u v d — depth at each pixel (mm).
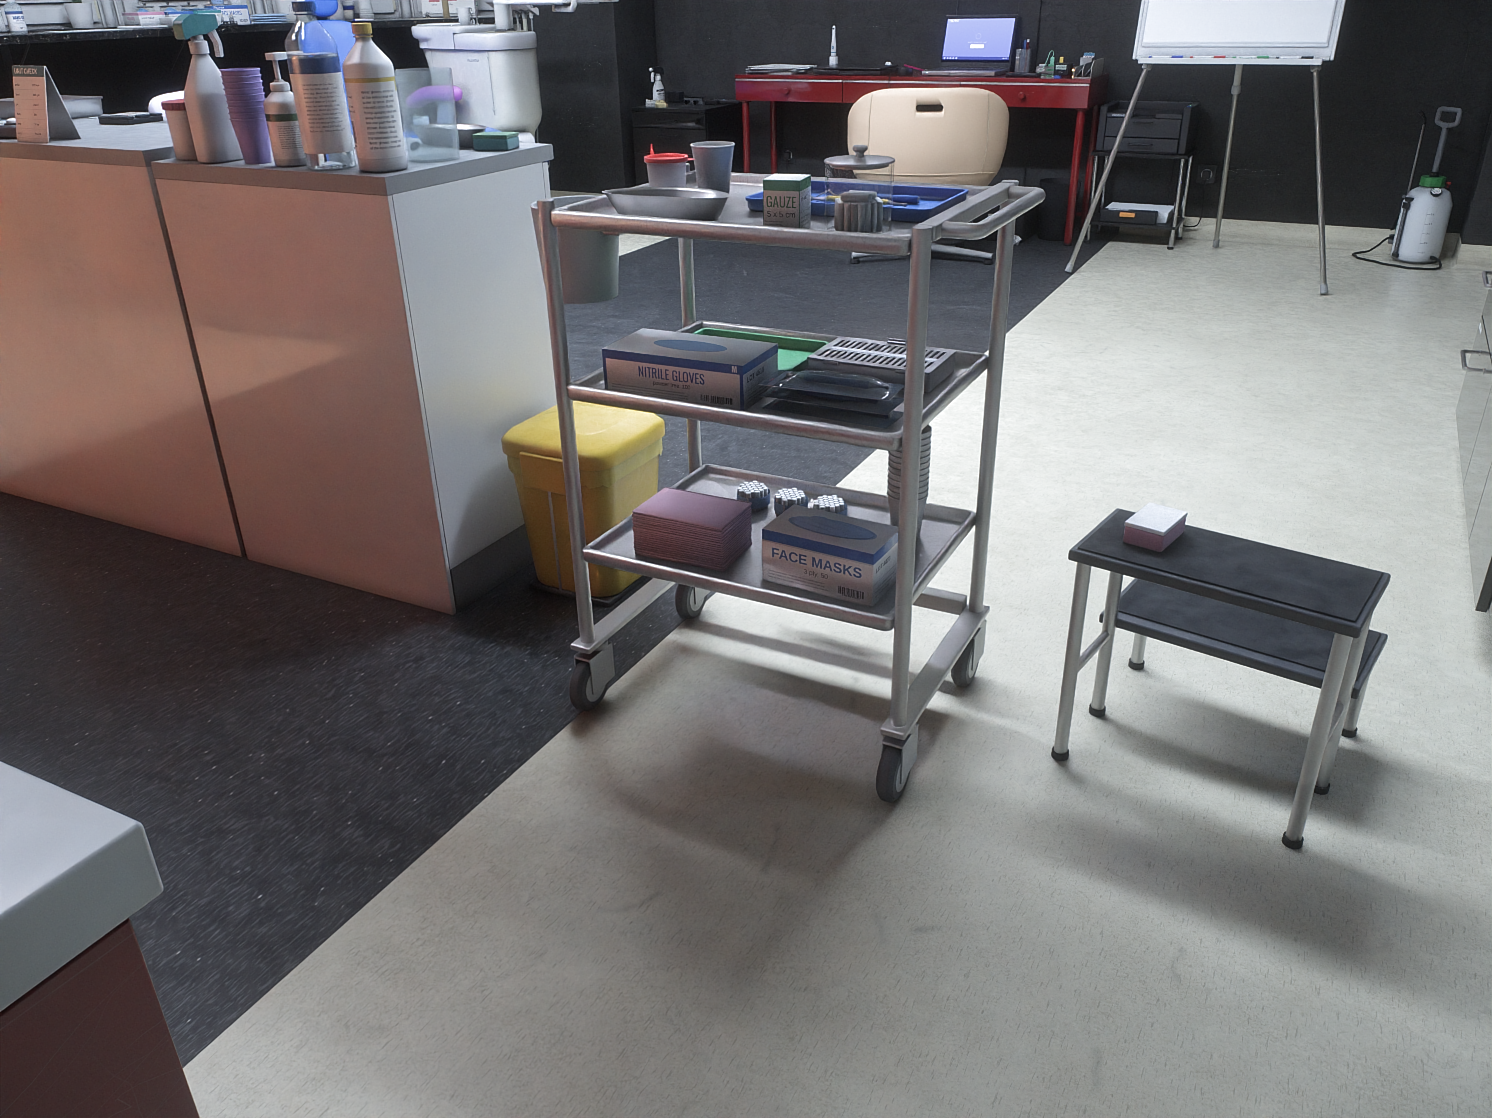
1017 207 1526
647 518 1845
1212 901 1565
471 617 2321
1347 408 3328
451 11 6530
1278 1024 1379
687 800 1783
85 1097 372
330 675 2134
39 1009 351
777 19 6046
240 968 1493
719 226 1510
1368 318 4191
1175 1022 1385
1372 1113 1269
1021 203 1544
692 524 1812
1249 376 3613
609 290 1877
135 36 5362
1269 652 1775
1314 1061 1331
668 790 1807
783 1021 1399
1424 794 1759
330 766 1881
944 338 4071
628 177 6433
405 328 2064
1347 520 2647
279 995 1452
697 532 1813
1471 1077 1308
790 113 6224
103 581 2500
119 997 376
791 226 1523
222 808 1790
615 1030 1392
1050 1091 1303
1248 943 1496
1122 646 2168
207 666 2172
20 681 2138
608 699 2042
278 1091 1324
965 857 1654
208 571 2533
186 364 2400
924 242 1395
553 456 2210
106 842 359
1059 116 5596
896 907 1567
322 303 2136
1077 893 1584
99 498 2766
